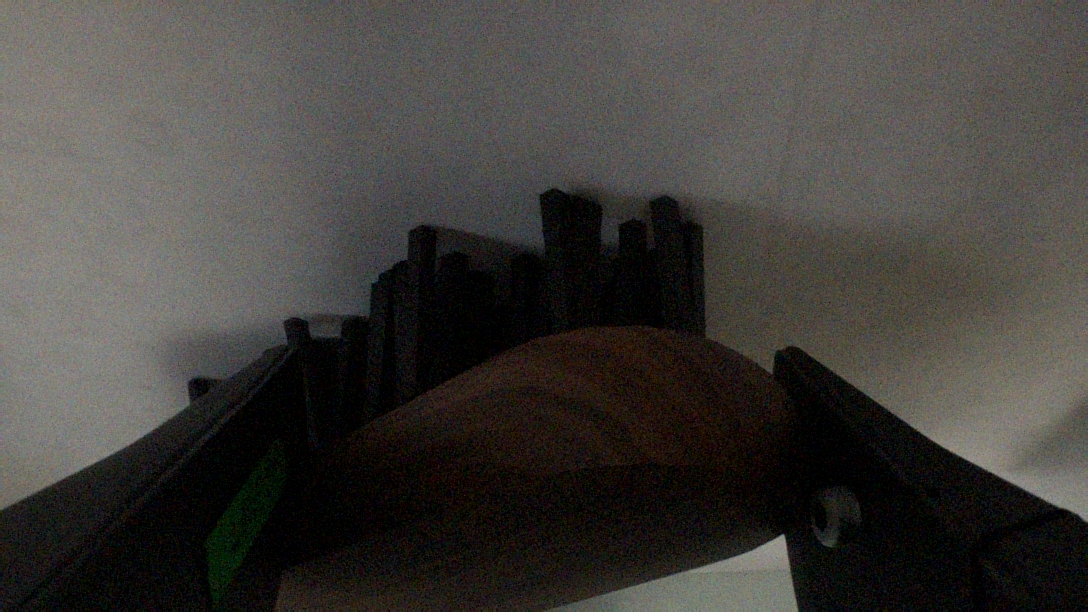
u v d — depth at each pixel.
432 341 0.091
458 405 0.075
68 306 0.105
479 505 0.071
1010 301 0.115
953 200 0.094
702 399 0.068
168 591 0.064
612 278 0.105
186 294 0.104
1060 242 0.102
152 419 0.137
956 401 0.146
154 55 0.071
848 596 0.075
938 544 0.059
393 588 0.093
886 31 0.072
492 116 0.079
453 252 0.097
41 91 0.073
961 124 0.083
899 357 0.129
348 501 0.082
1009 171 0.090
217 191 0.087
